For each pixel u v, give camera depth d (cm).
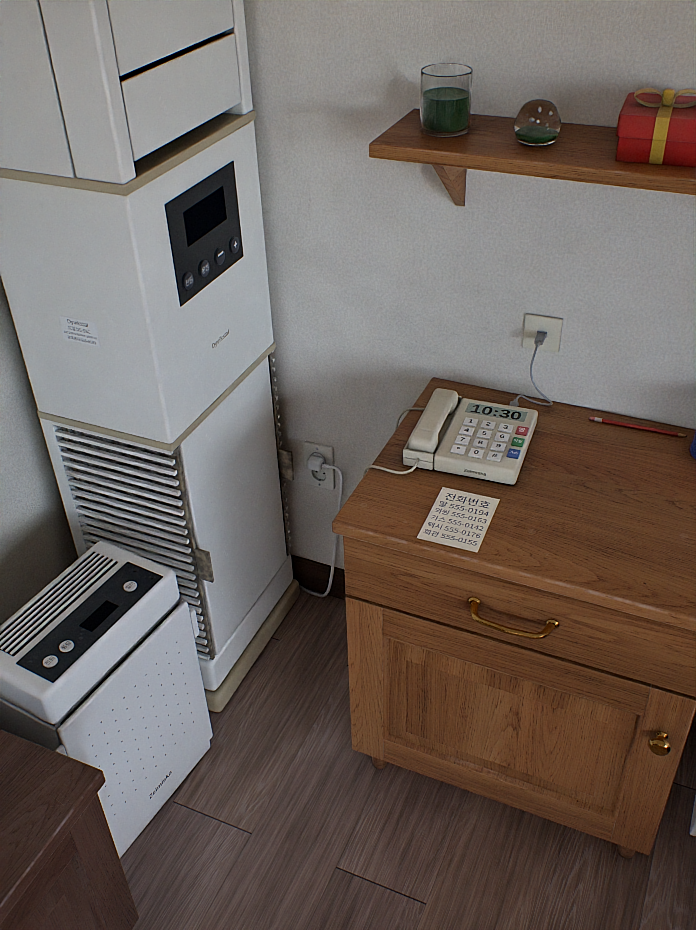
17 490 184.3
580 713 153.6
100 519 188.4
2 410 175.2
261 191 177.5
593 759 158.7
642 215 150.3
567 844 180.8
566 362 171.4
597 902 171.3
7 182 144.2
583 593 136.3
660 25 133.8
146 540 182.9
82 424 170.2
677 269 153.0
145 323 149.2
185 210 150.8
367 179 166.9
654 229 150.8
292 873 177.7
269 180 175.4
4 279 157.0
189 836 184.6
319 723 205.7
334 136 164.7
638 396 169.3
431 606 153.4
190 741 189.3
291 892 174.7
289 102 164.6
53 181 139.9
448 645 157.2
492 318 172.6
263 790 192.5
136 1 128.7
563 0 137.1
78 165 136.5
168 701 177.0
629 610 134.5
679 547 142.6
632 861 177.5
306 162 170.0
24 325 161.5
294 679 215.9
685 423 168.5
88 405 166.7
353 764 196.9
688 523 147.0
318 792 191.7
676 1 131.2
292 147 169.4
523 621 146.5
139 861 180.6
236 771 196.4
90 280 148.8
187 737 187.7
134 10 128.7
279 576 223.8
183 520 175.3
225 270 166.9
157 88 137.4
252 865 179.3
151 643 166.0
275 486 209.5
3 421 176.1
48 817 133.1
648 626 136.3
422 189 163.6
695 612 131.6
